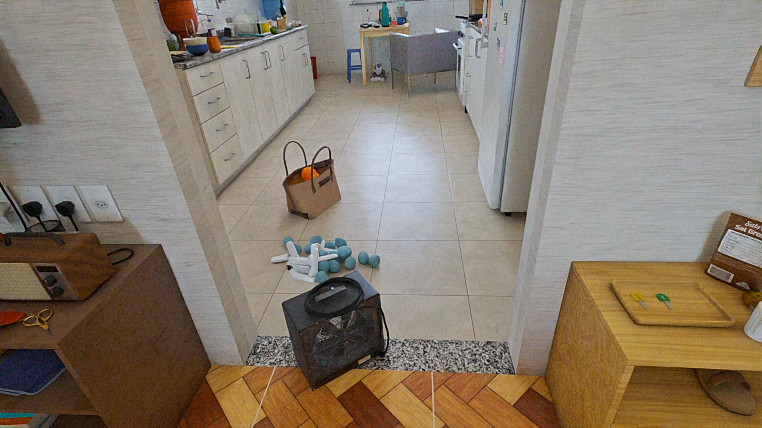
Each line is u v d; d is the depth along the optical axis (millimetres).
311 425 1252
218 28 3838
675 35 806
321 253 1959
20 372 1096
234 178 3044
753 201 973
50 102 995
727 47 810
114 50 915
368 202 2564
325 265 1871
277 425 1260
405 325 1599
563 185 992
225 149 2768
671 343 840
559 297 1178
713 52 816
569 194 1003
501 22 1934
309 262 1961
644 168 952
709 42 808
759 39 799
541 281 1153
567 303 1134
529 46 1814
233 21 3791
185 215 1139
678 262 1070
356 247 2114
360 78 6361
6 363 1127
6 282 953
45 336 883
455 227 2233
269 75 3593
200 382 1406
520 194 2201
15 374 1091
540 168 1072
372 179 2879
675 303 933
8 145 1069
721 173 944
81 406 999
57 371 1095
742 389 966
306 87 4764
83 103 989
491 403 1282
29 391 1043
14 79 973
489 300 1699
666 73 842
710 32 799
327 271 1898
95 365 960
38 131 1040
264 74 3477
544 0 1718
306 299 1288
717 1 772
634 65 839
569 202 1015
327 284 1387
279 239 2231
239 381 1413
